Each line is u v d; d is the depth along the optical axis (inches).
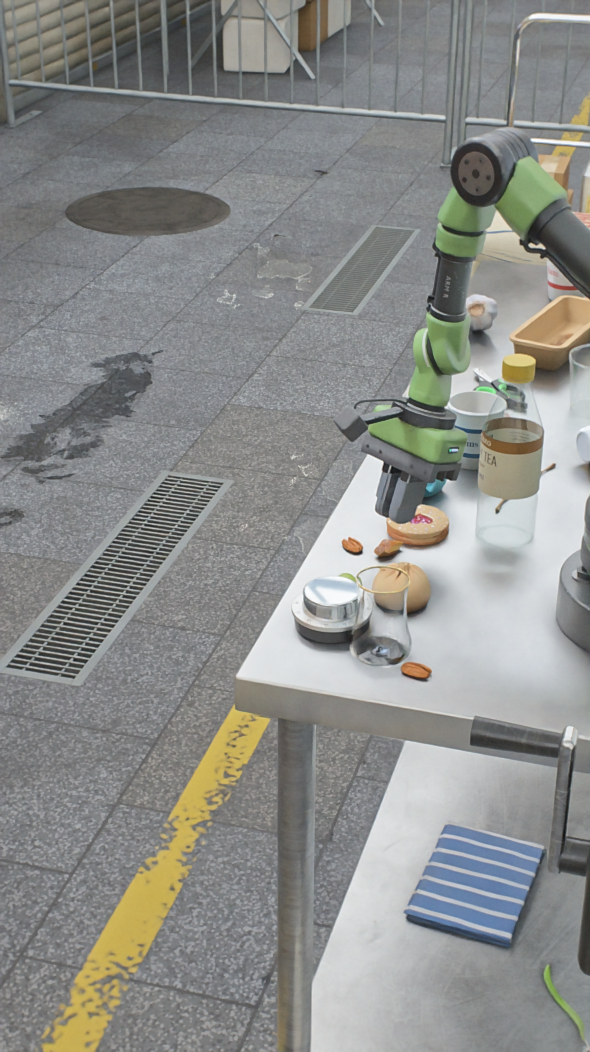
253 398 175.53
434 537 65.19
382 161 268.01
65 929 99.07
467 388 80.49
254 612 133.76
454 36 255.07
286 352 188.27
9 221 233.77
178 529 147.45
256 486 155.58
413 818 83.44
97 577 139.31
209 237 228.62
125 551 143.23
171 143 276.79
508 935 75.01
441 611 60.43
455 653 57.74
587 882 38.22
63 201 243.65
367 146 276.95
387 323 197.62
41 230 230.15
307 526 148.05
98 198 244.96
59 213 237.94
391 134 284.82
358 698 55.12
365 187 253.49
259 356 186.98
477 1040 69.83
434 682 56.00
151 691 122.83
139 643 129.11
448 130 262.39
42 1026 91.97
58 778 112.80
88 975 95.57
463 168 56.27
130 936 98.43
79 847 106.06
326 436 166.57
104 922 99.64
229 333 193.73
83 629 130.95
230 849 106.00
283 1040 66.08
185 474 157.72
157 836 107.14
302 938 63.20
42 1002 93.62
